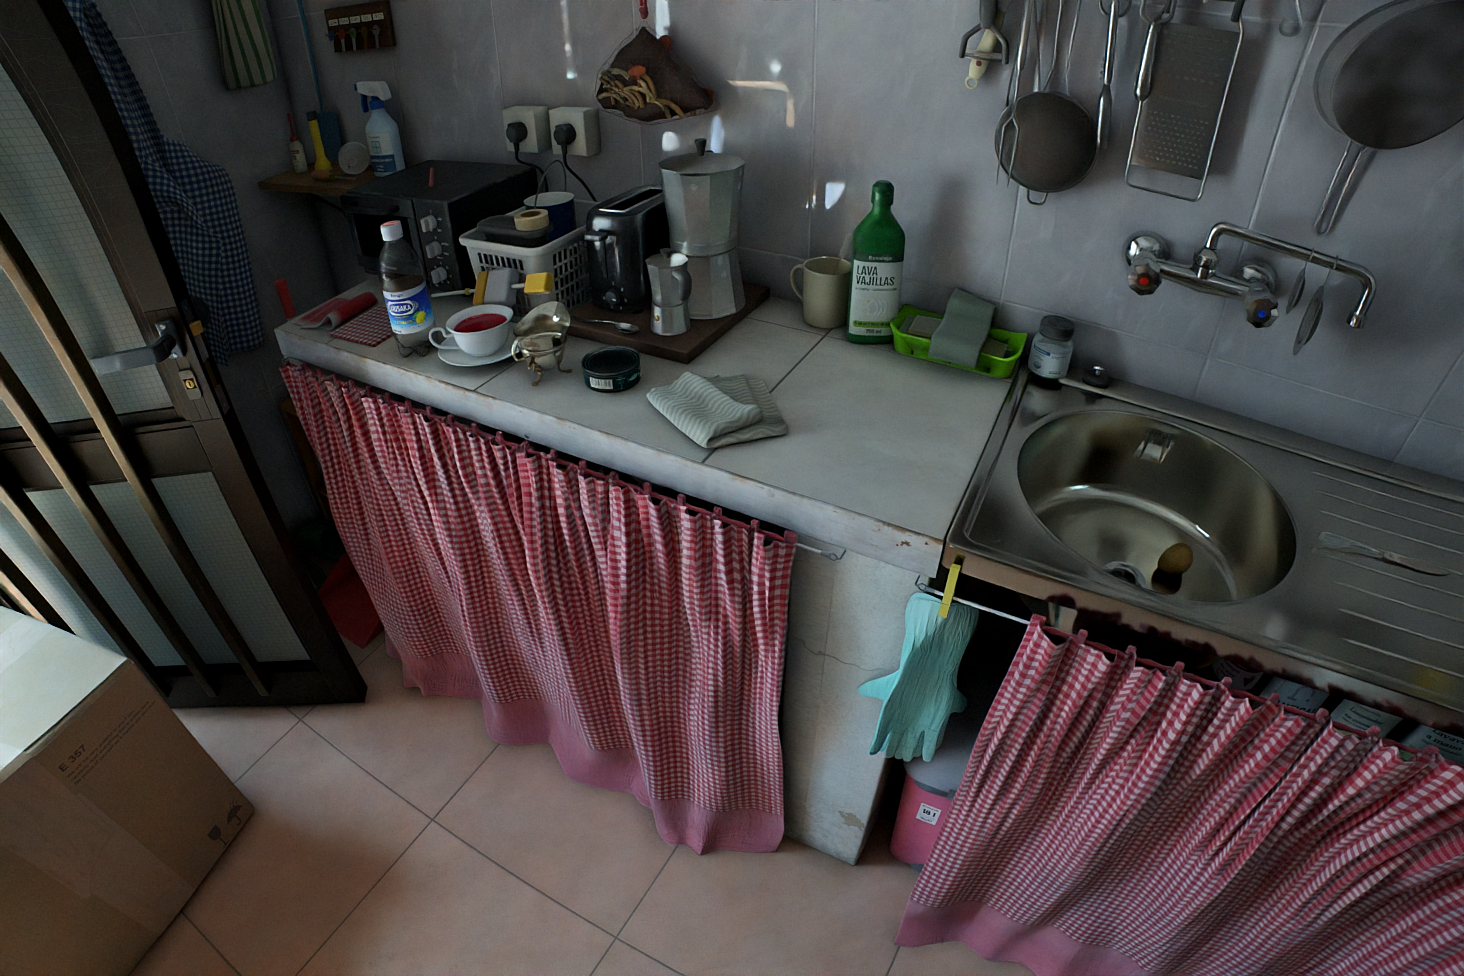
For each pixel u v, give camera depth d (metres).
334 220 1.802
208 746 1.483
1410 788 0.619
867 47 0.983
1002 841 1.004
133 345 1.027
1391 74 0.633
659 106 1.115
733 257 1.165
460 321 1.140
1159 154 0.851
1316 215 0.804
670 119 1.202
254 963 1.121
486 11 1.233
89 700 0.986
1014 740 0.854
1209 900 0.827
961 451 0.930
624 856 1.342
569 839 1.368
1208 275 0.864
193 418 1.102
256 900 1.214
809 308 1.191
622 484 0.978
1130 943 1.010
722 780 1.226
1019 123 0.944
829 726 1.092
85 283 0.951
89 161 0.834
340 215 1.778
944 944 1.187
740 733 1.173
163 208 1.389
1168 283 0.960
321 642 1.462
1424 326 0.801
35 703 0.969
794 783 1.239
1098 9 0.806
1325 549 0.773
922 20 0.924
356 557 1.480
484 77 1.324
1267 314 0.804
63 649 1.059
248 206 1.633
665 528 0.955
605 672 1.281
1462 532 0.787
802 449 0.935
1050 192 0.962
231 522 1.270
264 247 1.714
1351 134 0.678
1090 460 1.070
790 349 1.146
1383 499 0.847
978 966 1.149
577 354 1.143
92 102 0.794
